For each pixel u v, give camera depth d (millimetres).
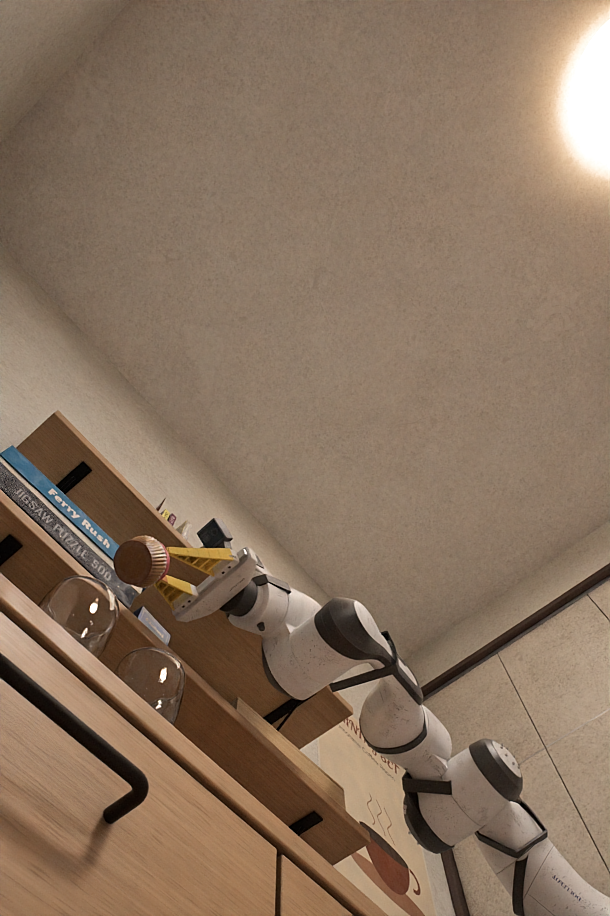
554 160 1788
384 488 2129
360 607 917
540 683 1859
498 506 2157
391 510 2158
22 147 1759
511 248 1868
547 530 2191
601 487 2138
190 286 1895
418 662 2299
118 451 1598
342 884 526
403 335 1954
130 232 1840
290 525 2172
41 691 346
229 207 1820
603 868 1355
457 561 2229
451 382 2007
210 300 1910
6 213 1818
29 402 1382
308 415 2039
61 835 345
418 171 1793
